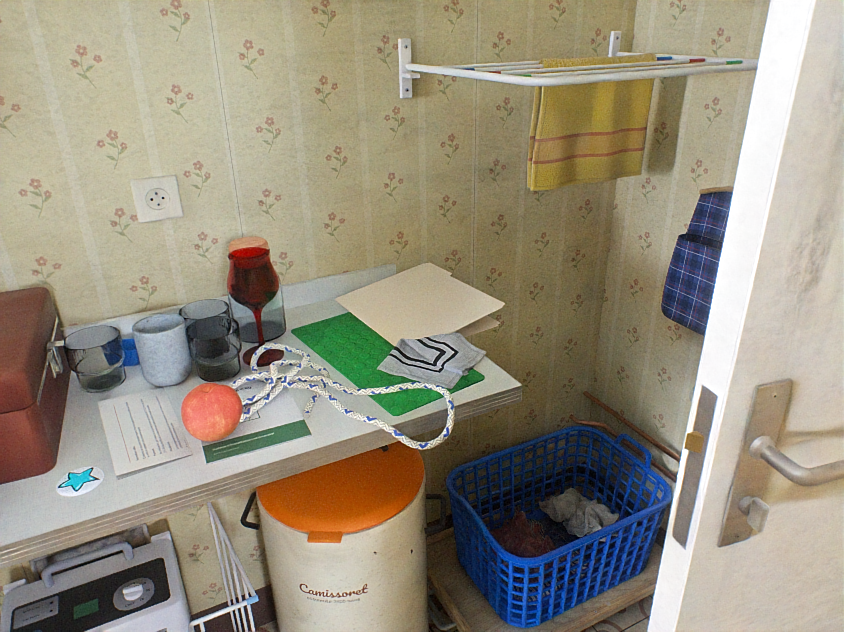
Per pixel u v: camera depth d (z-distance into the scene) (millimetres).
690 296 1371
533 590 1548
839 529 713
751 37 1225
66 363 1061
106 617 1121
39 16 961
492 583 1521
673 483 1675
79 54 1002
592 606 1567
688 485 636
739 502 629
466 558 1635
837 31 445
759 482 626
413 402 984
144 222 1141
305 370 1085
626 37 1474
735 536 650
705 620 707
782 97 465
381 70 1236
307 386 1007
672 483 1679
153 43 1043
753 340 547
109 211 1107
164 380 1023
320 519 1127
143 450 881
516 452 1846
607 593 1602
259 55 1124
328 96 1208
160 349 1001
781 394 581
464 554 1647
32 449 824
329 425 938
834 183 502
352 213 1322
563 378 1819
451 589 1621
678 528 662
